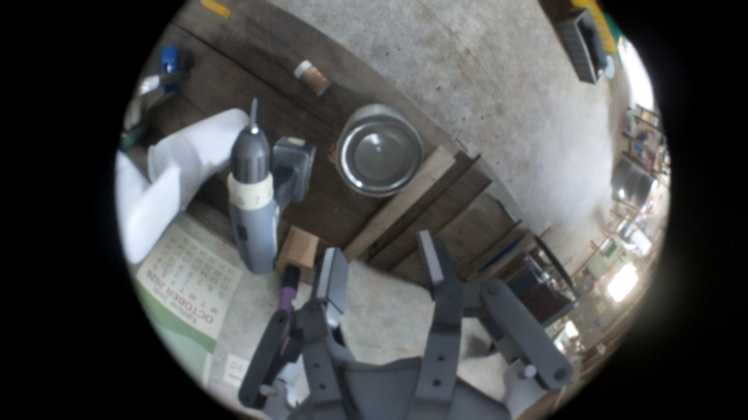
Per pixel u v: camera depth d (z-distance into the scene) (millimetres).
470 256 750
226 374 148
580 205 1970
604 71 766
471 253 739
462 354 614
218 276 298
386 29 834
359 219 462
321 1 685
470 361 597
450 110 1129
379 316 563
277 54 250
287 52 253
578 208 1995
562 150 1404
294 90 292
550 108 1168
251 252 185
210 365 135
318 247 498
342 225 466
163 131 244
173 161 122
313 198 415
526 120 1211
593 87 1056
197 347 142
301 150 312
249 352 228
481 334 815
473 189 560
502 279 1290
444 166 395
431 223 609
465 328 783
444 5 768
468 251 727
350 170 273
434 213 588
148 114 198
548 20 766
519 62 971
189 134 158
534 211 1781
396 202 427
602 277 2959
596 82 839
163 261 192
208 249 320
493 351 578
